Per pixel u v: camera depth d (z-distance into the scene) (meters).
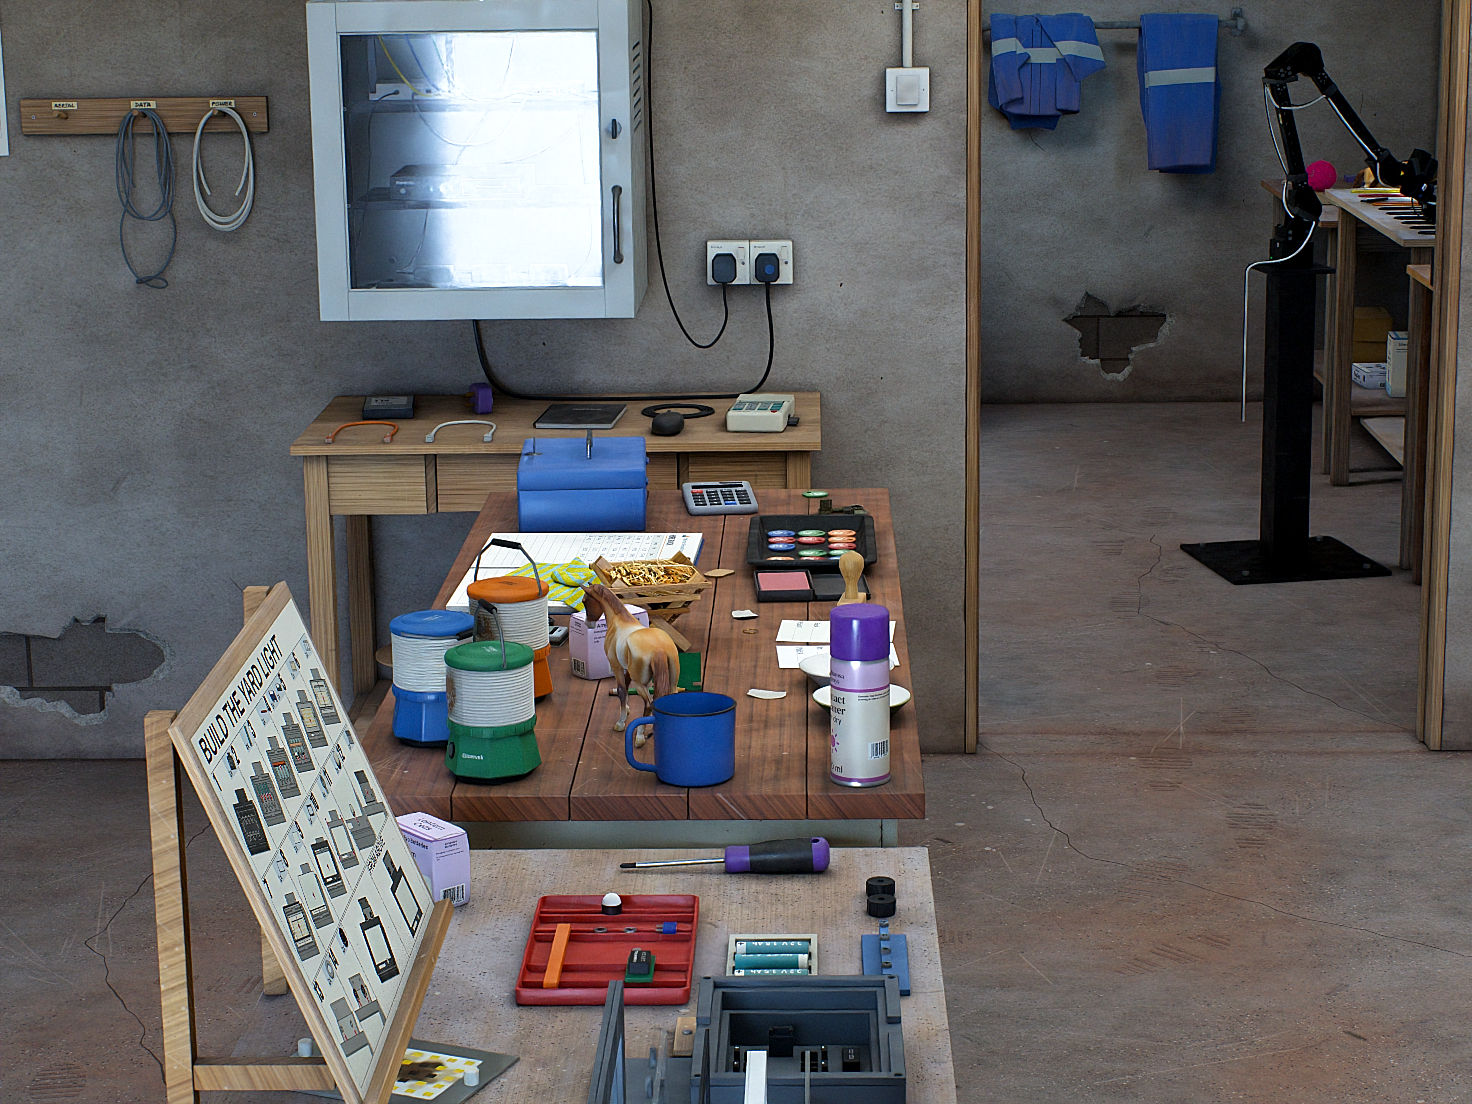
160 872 2.152
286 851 2.235
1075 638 7.171
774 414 5.629
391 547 6.182
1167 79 9.877
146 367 6.111
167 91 5.982
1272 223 10.125
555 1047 2.453
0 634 6.259
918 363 6.067
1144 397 10.271
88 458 6.157
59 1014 4.891
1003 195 10.126
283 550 6.190
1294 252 7.690
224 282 6.067
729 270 5.970
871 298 6.040
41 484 6.172
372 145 5.989
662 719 3.002
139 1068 4.663
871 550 3.933
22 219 6.047
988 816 5.840
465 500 5.619
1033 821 5.806
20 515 6.186
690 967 2.584
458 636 3.126
